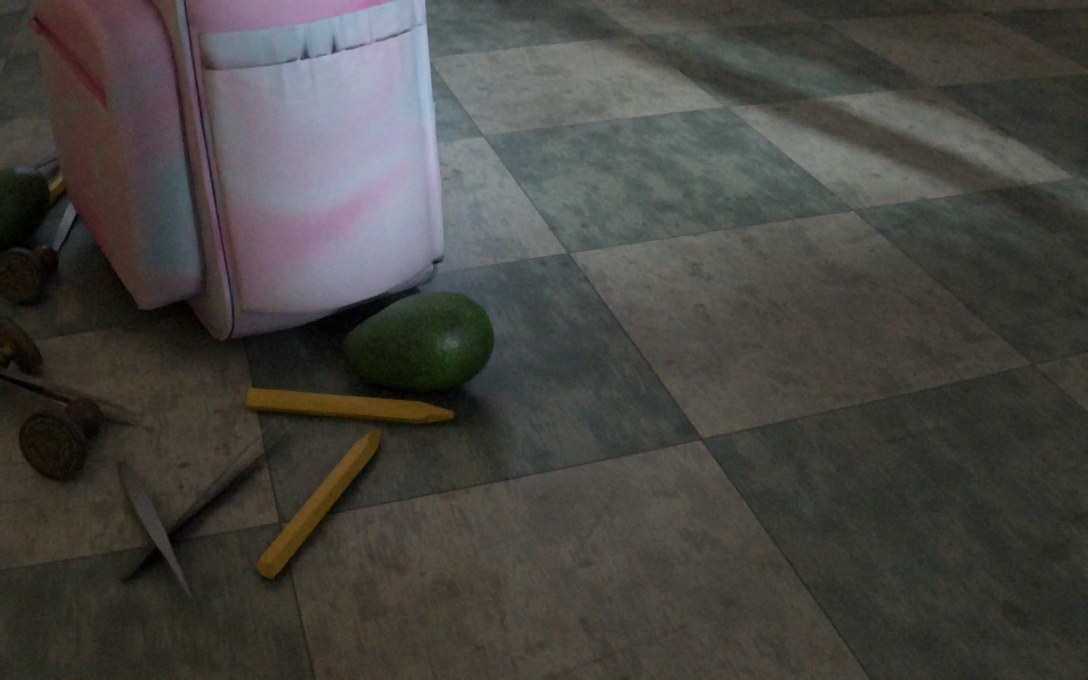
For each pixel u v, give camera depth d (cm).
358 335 67.1
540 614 53.2
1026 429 64.7
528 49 122.4
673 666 50.3
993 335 73.4
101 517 58.7
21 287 77.1
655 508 59.6
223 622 52.5
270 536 57.7
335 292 68.4
